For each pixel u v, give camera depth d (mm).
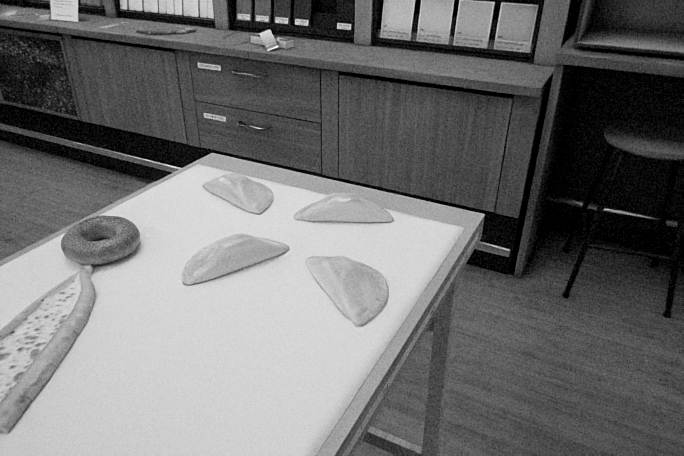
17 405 522
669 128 1987
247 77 2390
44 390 551
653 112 2185
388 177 2279
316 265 708
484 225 2205
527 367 1790
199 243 801
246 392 551
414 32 2314
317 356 597
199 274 709
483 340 1903
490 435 1553
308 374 573
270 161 2538
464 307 2064
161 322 645
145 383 561
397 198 936
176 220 862
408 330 636
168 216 873
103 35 2641
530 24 2101
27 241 2459
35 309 647
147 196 935
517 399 1671
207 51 2393
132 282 715
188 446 494
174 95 2636
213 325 641
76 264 751
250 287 707
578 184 2446
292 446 495
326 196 940
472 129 2021
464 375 1757
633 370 1782
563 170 2450
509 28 2140
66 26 2760
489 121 1978
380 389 572
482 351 1855
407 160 2203
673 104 2141
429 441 1146
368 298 668
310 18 2504
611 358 1830
